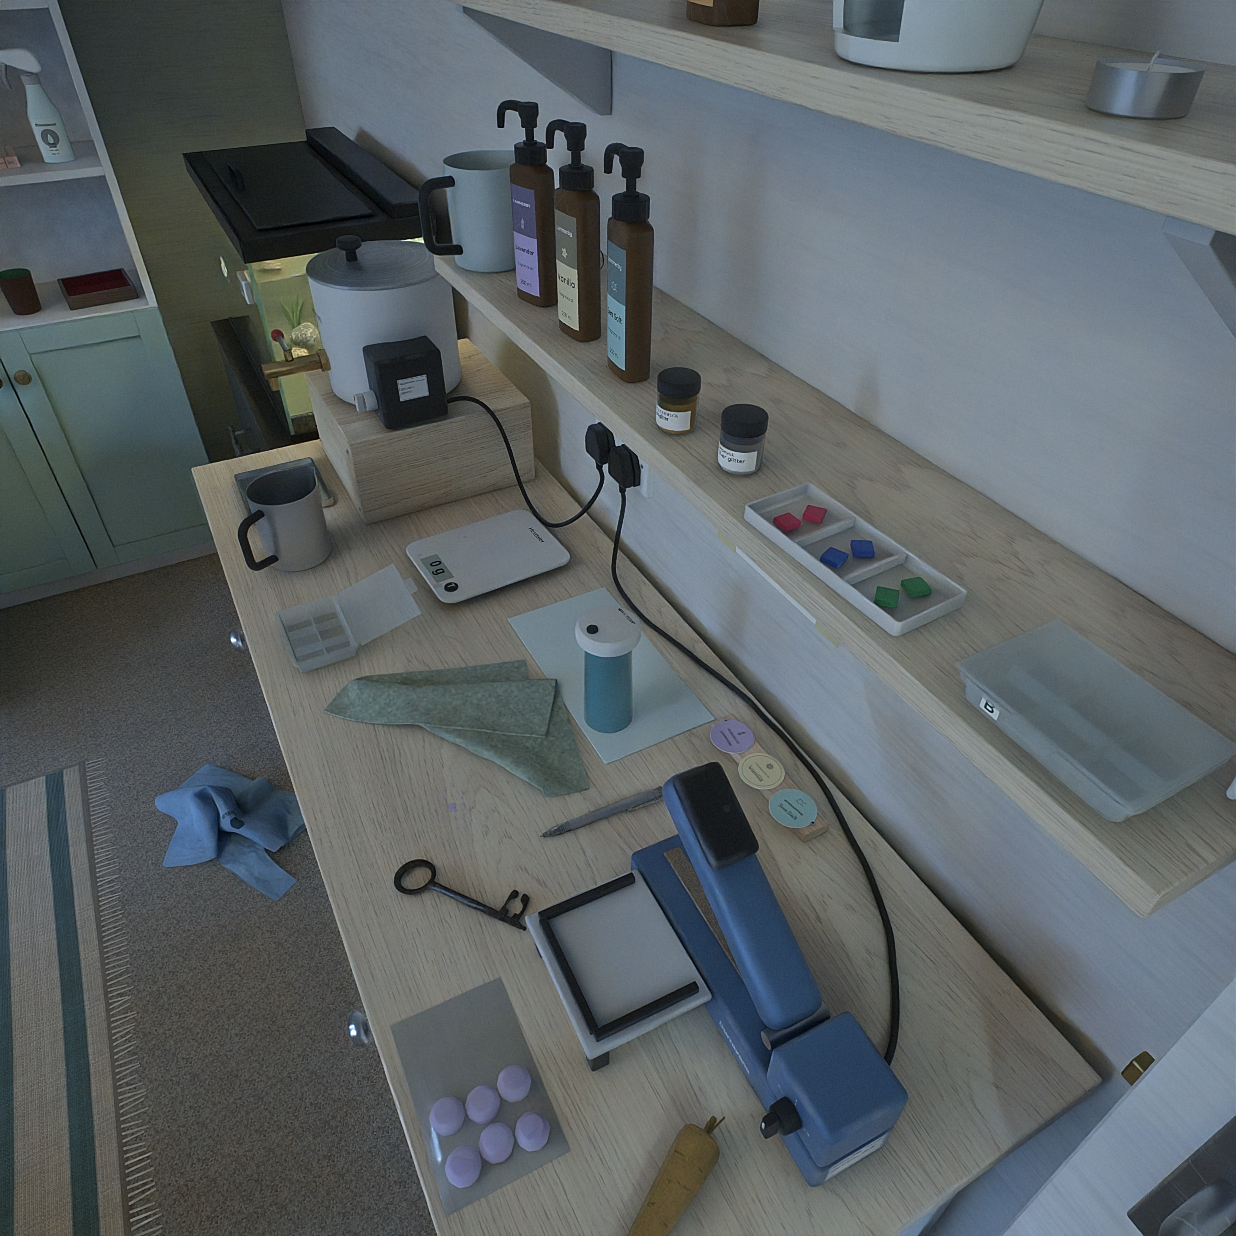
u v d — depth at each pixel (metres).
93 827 1.815
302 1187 1.321
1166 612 0.549
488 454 1.315
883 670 0.524
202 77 2.139
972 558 0.591
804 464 0.684
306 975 1.575
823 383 0.778
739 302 0.852
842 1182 0.643
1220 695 0.494
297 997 1.544
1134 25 0.467
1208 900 0.588
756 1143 0.663
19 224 2.110
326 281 1.162
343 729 0.980
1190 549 0.526
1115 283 0.518
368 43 1.627
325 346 1.244
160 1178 1.329
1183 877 0.404
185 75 2.122
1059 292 0.551
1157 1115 0.482
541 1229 0.620
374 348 1.183
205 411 2.590
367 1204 1.305
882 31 0.459
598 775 0.932
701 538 1.063
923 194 0.621
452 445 1.277
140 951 1.608
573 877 0.837
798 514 0.627
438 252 0.977
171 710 2.069
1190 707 0.486
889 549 0.591
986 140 0.358
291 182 1.558
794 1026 0.654
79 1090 1.422
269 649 1.080
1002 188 0.565
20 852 1.765
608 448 1.174
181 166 2.221
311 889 1.708
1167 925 0.624
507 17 0.700
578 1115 0.677
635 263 0.722
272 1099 1.416
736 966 0.720
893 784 0.865
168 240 2.299
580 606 1.144
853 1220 0.625
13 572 2.272
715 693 1.026
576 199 0.776
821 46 0.471
